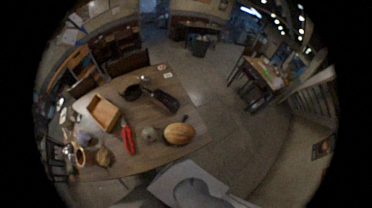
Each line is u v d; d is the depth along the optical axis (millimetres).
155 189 407
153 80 575
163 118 466
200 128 468
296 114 1435
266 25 2568
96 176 235
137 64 610
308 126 630
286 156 824
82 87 404
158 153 383
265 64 1163
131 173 312
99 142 337
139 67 646
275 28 1979
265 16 1733
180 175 478
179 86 576
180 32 2149
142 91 525
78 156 197
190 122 476
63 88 657
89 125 359
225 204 155
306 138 539
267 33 2859
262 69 1017
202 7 1671
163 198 382
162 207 479
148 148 386
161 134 427
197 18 2022
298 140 766
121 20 1163
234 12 3495
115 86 517
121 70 560
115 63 477
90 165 240
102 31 1057
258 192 673
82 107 393
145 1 2355
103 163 268
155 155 377
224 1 1413
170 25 2066
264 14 1564
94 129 359
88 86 447
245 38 3347
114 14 860
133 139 392
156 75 600
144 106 481
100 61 1561
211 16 2083
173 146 409
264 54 4073
